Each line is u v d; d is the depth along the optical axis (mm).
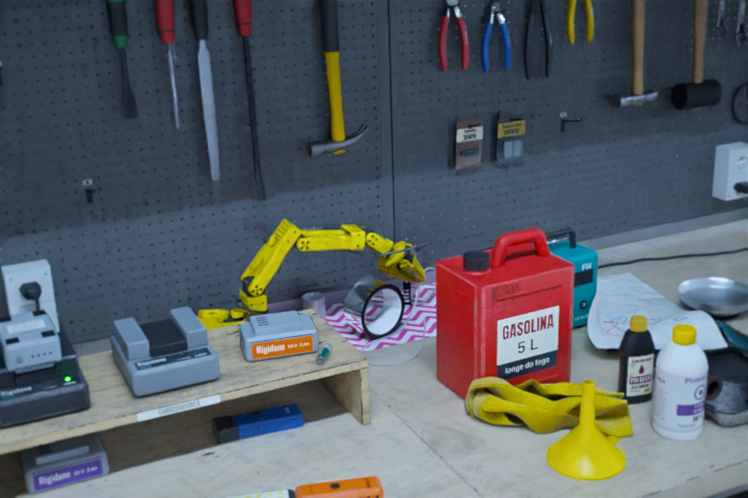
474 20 2051
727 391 1705
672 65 2299
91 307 1908
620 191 2340
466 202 2169
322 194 2018
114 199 1843
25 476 1467
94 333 1900
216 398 1508
